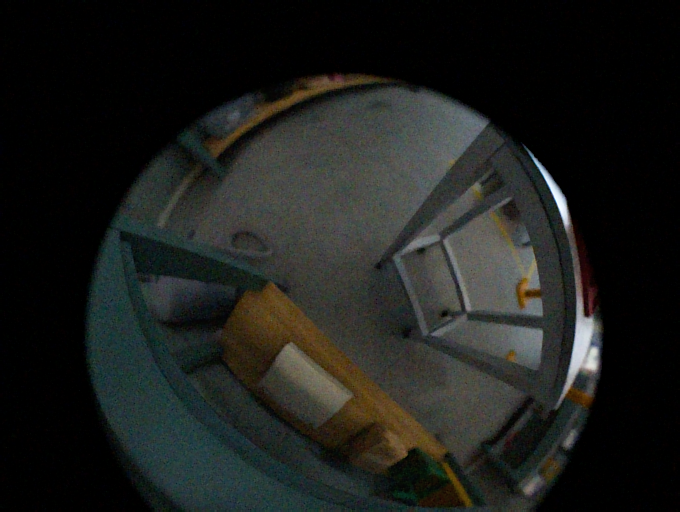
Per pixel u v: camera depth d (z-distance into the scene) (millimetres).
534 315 209
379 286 696
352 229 638
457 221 329
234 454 60
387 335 745
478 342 750
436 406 843
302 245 655
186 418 51
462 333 739
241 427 446
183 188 451
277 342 550
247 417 506
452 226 363
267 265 674
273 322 535
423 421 869
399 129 420
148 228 70
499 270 644
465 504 377
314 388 537
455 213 585
